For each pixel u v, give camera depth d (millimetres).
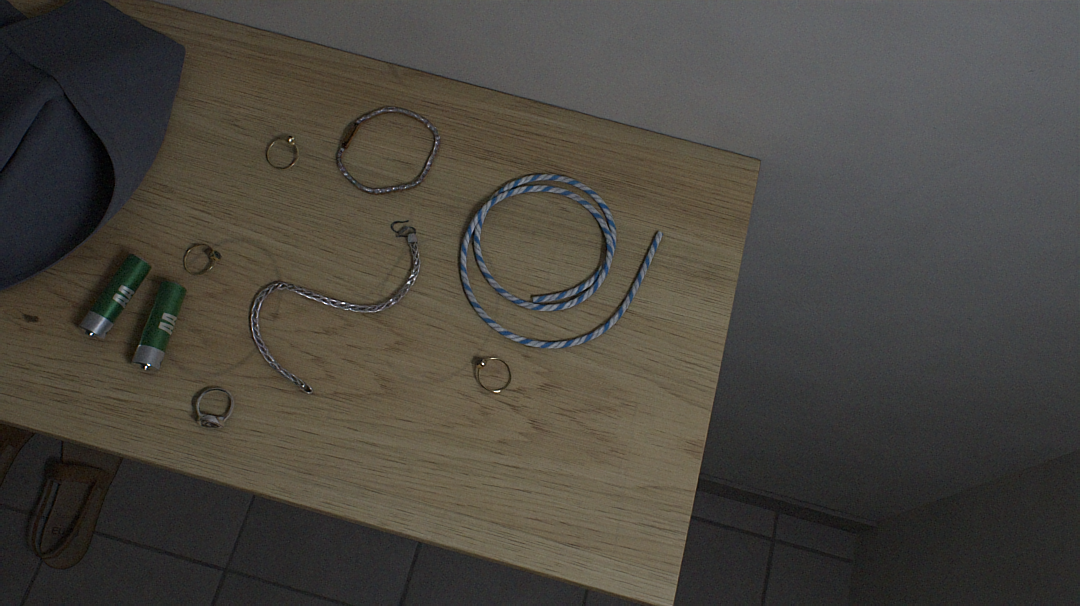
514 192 561
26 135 523
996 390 811
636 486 506
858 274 689
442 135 578
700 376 531
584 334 536
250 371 517
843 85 504
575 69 554
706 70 523
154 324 508
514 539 492
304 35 596
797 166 584
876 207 603
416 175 567
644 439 516
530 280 546
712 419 1093
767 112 543
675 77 536
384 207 558
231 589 1305
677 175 578
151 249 540
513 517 496
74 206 545
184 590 1301
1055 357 726
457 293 541
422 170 569
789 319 790
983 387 812
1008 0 423
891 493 1176
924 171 555
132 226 544
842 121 532
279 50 594
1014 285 645
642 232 562
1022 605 907
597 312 541
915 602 1135
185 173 559
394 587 1319
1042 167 523
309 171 564
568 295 541
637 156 581
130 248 539
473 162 573
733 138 575
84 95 528
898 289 693
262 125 574
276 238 547
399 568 1329
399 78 592
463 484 501
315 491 495
